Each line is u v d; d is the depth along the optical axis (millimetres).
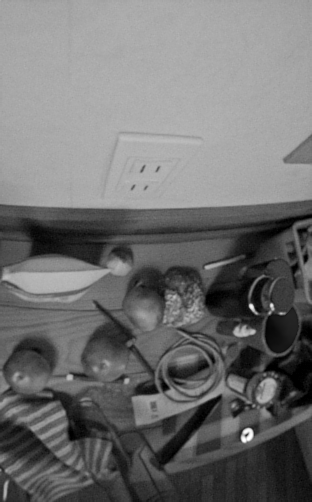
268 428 211
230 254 445
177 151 182
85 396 289
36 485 145
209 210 321
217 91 135
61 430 223
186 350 339
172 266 431
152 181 228
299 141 178
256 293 274
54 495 150
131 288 406
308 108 139
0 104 147
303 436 367
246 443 201
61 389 294
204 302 370
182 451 211
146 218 311
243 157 204
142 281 390
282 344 271
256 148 190
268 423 218
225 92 135
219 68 120
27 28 102
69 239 412
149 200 293
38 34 106
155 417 246
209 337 350
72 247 444
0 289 388
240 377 258
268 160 209
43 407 252
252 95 135
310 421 377
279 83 123
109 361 284
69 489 161
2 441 195
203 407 264
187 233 425
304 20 83
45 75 128
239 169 225
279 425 209
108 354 292
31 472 153
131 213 314
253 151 194
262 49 104
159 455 210
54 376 308
